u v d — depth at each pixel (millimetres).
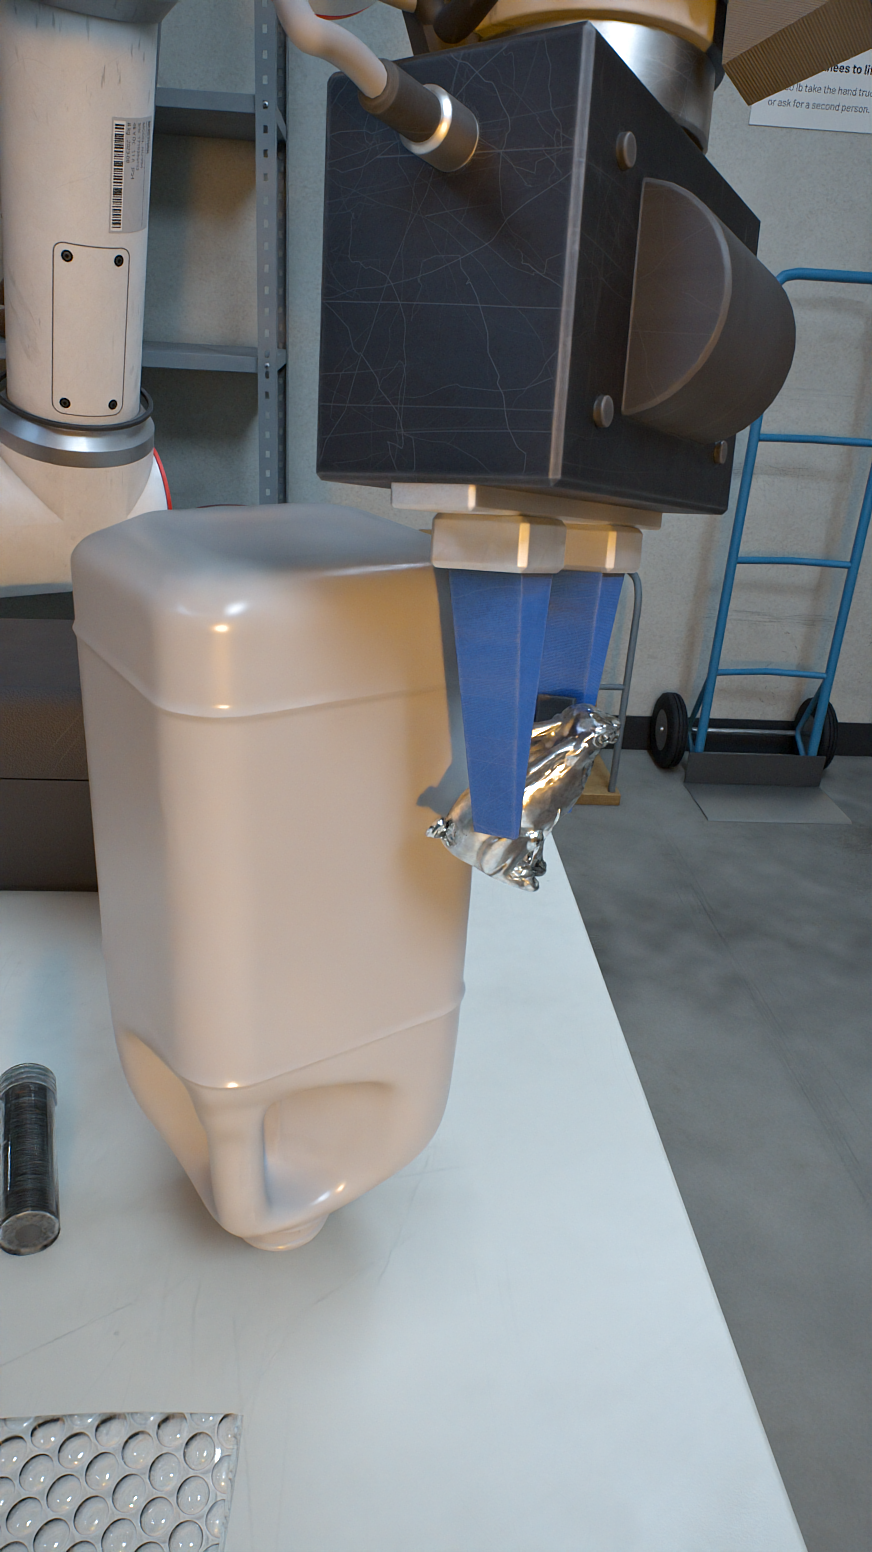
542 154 186
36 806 571
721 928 2085
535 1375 347
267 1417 329
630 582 2716
